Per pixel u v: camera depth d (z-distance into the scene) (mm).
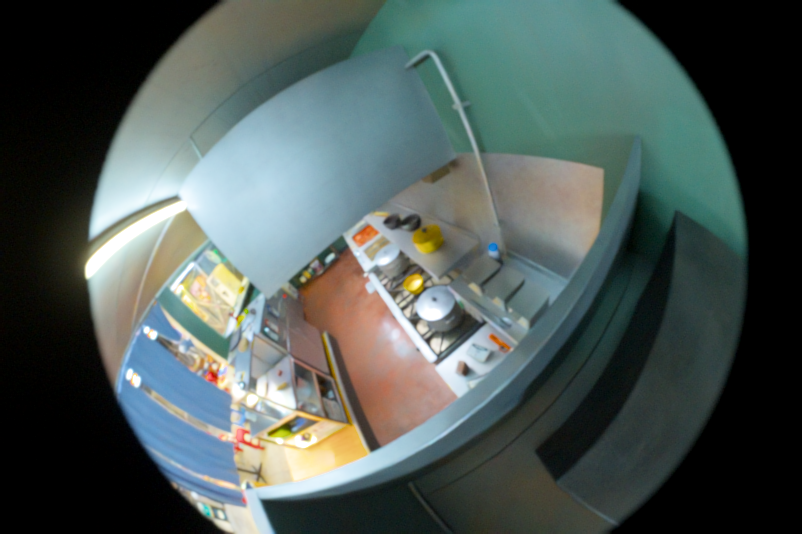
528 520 89
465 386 1046
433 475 224
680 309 68
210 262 3282
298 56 382
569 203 441
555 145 364
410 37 368
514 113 390
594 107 211
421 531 106
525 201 589
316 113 432
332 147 505
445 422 79
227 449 722
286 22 160
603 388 148
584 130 271
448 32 289
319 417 1322
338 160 531
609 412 81
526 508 113
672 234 116
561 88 239
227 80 226
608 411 84
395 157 613
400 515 130
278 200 489
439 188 1008
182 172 406
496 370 88
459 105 462
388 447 77
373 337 2701
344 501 111
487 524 112
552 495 112
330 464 1291
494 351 1124
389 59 433
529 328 606
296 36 254
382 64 435
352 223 639
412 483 225
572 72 187
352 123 498
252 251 499
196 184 314
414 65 475
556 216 513
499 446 228
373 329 2805
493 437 244
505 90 352
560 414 219
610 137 226
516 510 118
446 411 83
